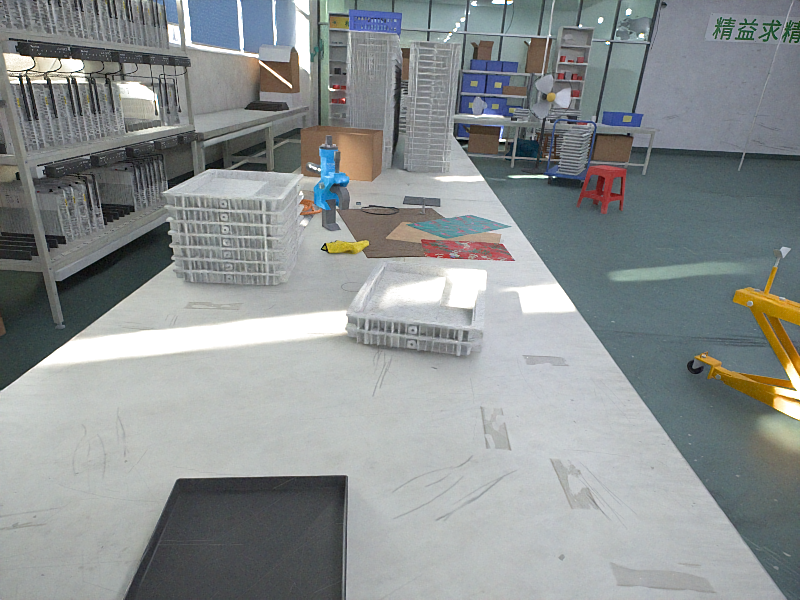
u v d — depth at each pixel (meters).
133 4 3.266
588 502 0.709
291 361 1.007
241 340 1.074
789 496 1.791
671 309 3.281
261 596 0.552
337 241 1.715
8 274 3.188
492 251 1.730
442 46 2.926
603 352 1.118
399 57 3.601
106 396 0.869
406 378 0.974
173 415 0.832
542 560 0.618
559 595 0.577
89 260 2.760
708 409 2.255
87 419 0.811
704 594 0.590
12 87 2.315
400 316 1.055
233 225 1.290
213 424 0.816
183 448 0.762
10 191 2.661
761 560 1.536
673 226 5.364
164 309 1.189
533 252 1.766
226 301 1.249
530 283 1.485
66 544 0.603
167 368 0.959
